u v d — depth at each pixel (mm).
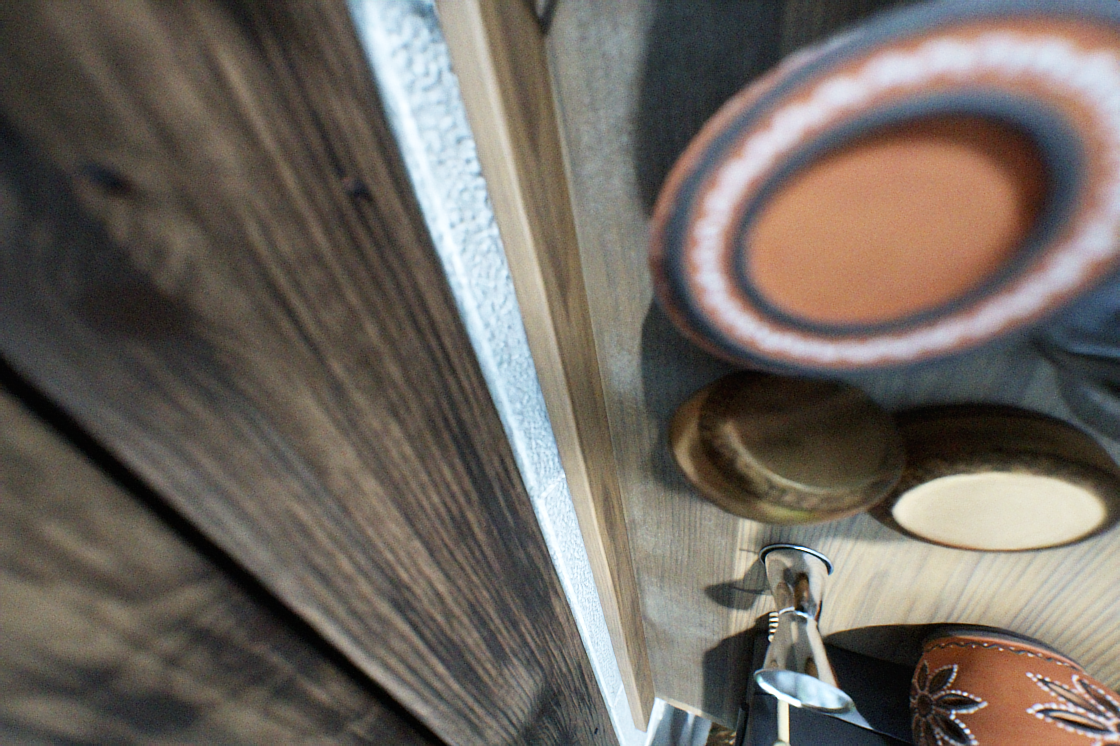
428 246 140
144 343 78
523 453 214
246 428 95
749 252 67
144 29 74
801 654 195
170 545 85
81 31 68
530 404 212
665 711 776
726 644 375
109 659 78
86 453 100
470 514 175
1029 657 206
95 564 75
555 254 179
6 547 66
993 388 162
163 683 86
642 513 310
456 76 135
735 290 73
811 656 194
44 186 66
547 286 176
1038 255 53
